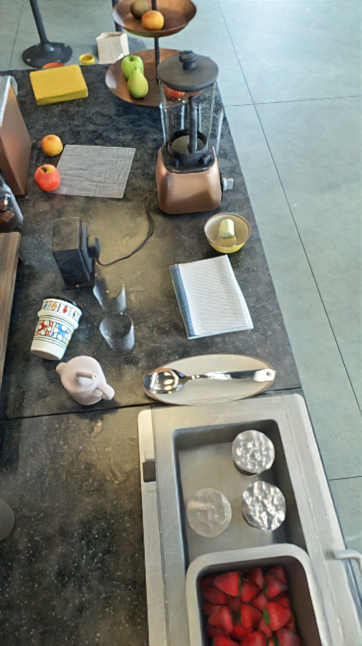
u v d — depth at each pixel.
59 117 1.356
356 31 3.478
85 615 0.649
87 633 0.637
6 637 0.636
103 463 0.771
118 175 1.198
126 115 1.356
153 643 0.526
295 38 3.431
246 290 0.976
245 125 2.808
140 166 1.219
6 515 0.674
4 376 0.868
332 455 1.647
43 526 0.717
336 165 2.575
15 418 0.821
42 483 0.754
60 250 0.887
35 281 0.999
